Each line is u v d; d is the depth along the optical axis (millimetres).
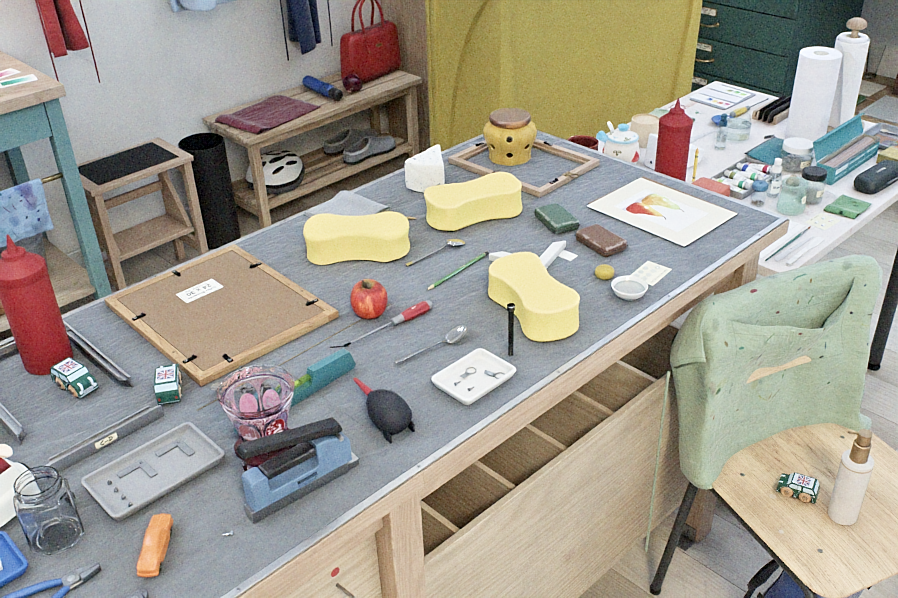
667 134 2222
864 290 1866
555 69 3063
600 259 1755
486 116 3151
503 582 1758
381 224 1770
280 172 3730
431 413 1399
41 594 1141
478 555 1652
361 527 1250
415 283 1707
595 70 3126
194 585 1144
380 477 1289
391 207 1961
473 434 1360
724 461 1917
